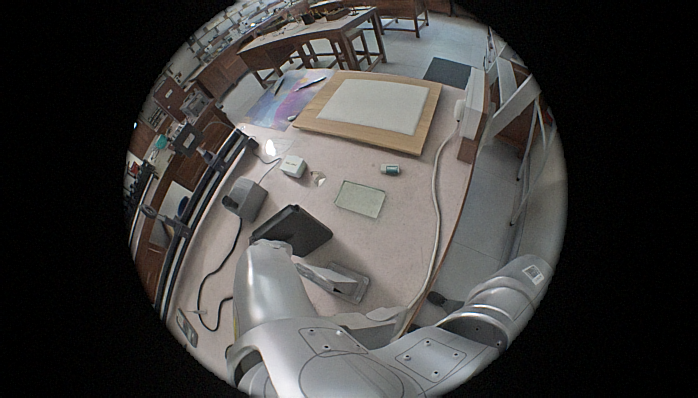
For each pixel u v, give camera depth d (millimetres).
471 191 1212
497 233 1040
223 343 379
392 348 58
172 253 478
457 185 399
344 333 61
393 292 351
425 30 2372
